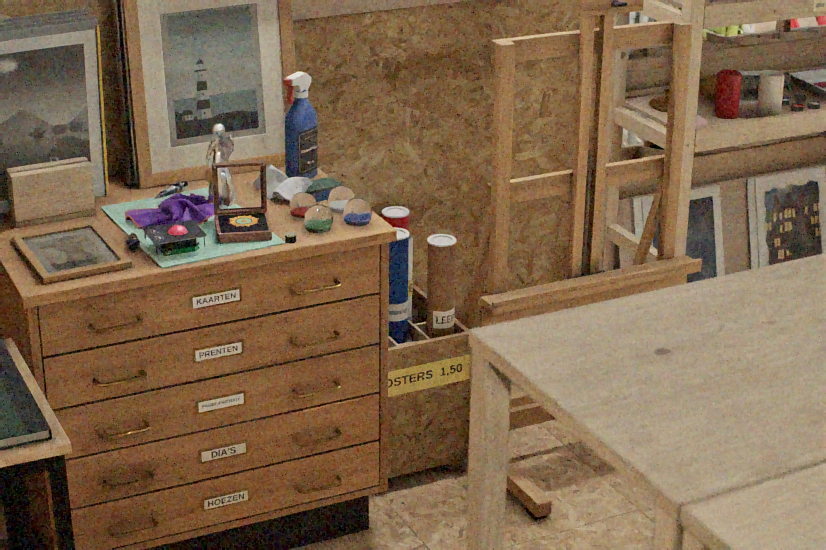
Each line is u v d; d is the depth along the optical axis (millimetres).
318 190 3786
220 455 3667
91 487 3541
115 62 3846
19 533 3462
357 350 3737
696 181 4853
